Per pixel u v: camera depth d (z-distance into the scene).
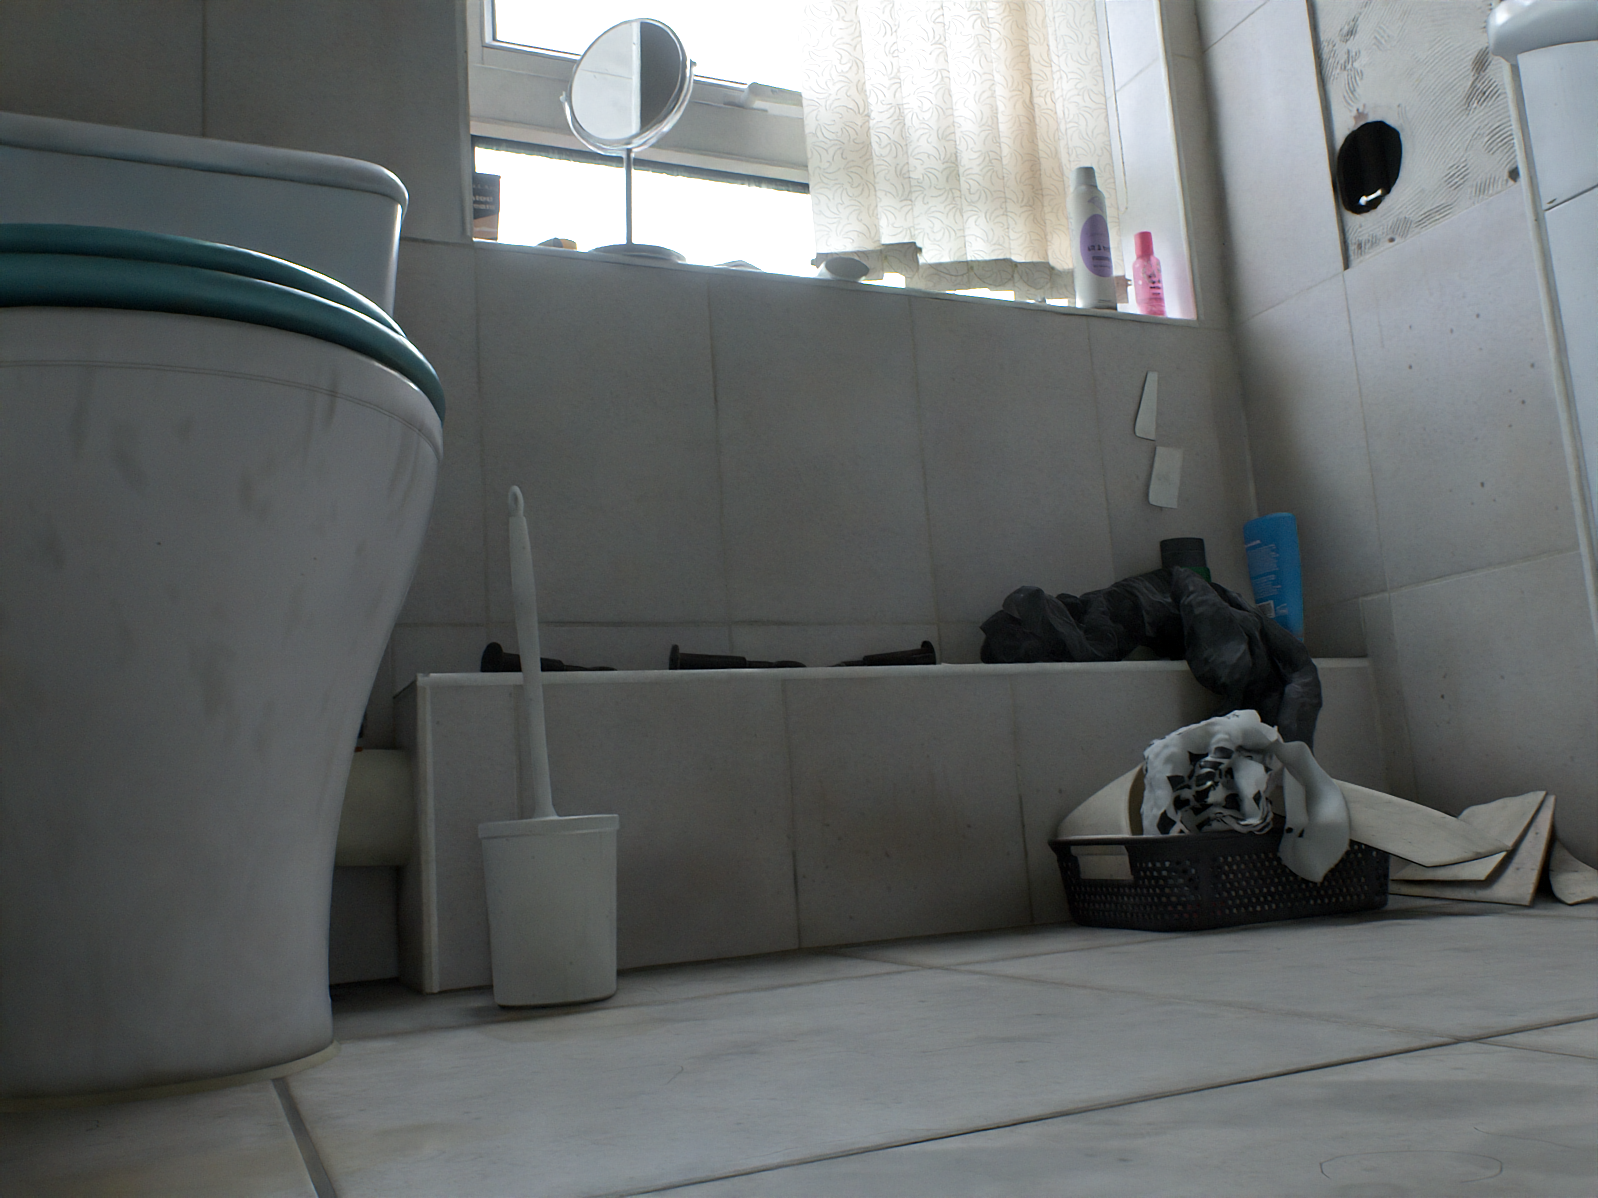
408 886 1.278
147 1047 0.758
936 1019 0.841
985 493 1.713
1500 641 1.541
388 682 1.374
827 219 1.809
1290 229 1.835
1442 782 1.612
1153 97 1.999
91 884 0.755
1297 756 1.367
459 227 1.488
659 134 1.647
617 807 1.283
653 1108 0.631
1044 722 1.497
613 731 1.295
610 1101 0.654
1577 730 1.455
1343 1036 0.688
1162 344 1.877
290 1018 0.819
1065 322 1.813
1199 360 1.900
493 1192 0.499
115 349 0.684
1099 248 1.870
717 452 1.571
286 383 0.729
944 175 1.877
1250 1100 0.561
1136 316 1.865
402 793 1.246
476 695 1.247
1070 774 1.499
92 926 0.756
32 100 1.331
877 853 1.386
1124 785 1.406
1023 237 1.919
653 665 1.493
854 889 1.369
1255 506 1.892
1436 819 1.321
